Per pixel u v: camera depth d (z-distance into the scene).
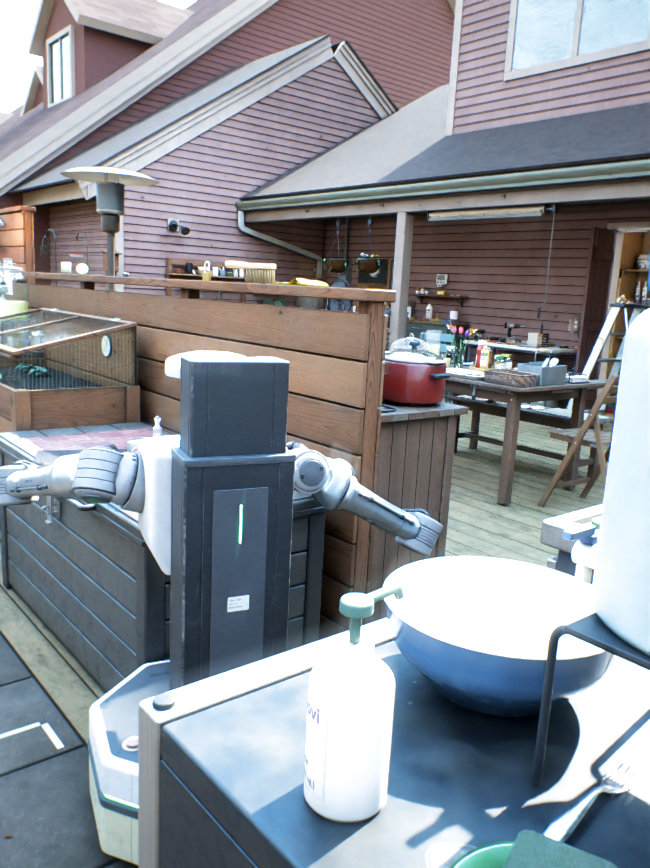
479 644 0.821
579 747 0.657
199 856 0.619
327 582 2.404
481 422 7.375
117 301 3.479
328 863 0.509
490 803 0.578
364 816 0.548
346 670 0.537
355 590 2.336
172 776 0.646
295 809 0.560
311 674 0.555
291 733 0.655
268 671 0.758
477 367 4.896
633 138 6.274
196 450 1.413
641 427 0.510
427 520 1.894
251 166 10.376
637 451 0.515
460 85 8.759
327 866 0.506
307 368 2.388
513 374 4.223
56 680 2.275
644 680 0.781
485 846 0.507
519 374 4.428
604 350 8.067
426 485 2.548
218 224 10.210
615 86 7.282
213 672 1.507
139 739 0.697
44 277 4.167
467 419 7.510
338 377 2.271
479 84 8.541
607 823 0.563
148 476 1.517
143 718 0.685
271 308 2.515
